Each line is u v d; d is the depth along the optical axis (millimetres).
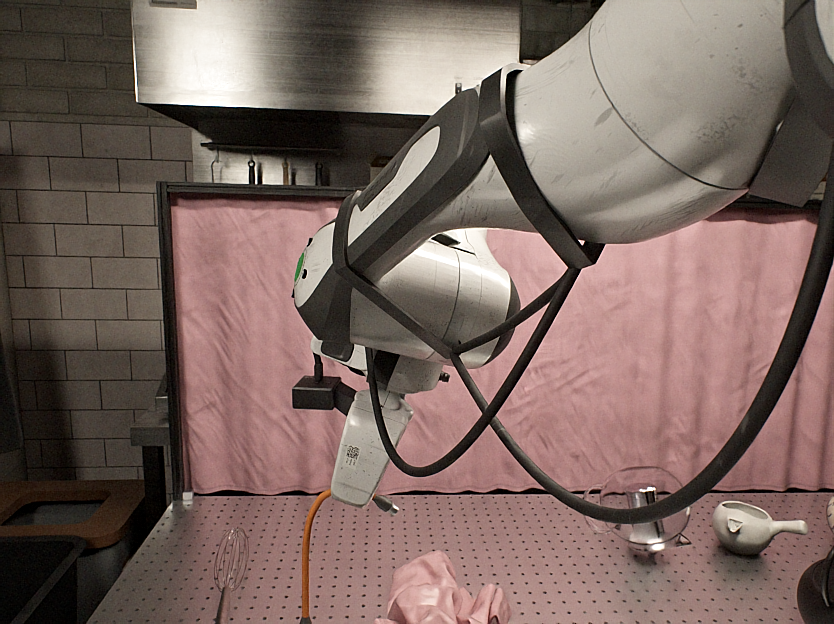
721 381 1322
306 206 1201
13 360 1859
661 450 1340
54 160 1775
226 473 1307
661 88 228
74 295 1852
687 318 1289
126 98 1762
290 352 1254
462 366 430
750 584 1024
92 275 1847
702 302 1288
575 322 1282
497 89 284
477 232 515
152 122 1784
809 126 210
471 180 299
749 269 1282
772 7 195
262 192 1153
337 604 945
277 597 958
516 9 1342
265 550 1087
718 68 213
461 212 317
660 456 1341
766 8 196
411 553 1090
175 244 1194
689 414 1325
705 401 1339
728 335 1301
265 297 1228
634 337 1296
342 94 1342
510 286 468
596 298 1272
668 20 219
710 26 208
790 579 1042
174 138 1794
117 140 1781
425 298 435
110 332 1883
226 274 1210
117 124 1776
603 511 274
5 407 1500
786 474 1373
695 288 1276
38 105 1743
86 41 1724
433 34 1336
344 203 410
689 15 212
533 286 1264
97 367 1900
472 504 1276
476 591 986
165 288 1176
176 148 1800
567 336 1282
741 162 238
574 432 1324
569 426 1320
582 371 1304
